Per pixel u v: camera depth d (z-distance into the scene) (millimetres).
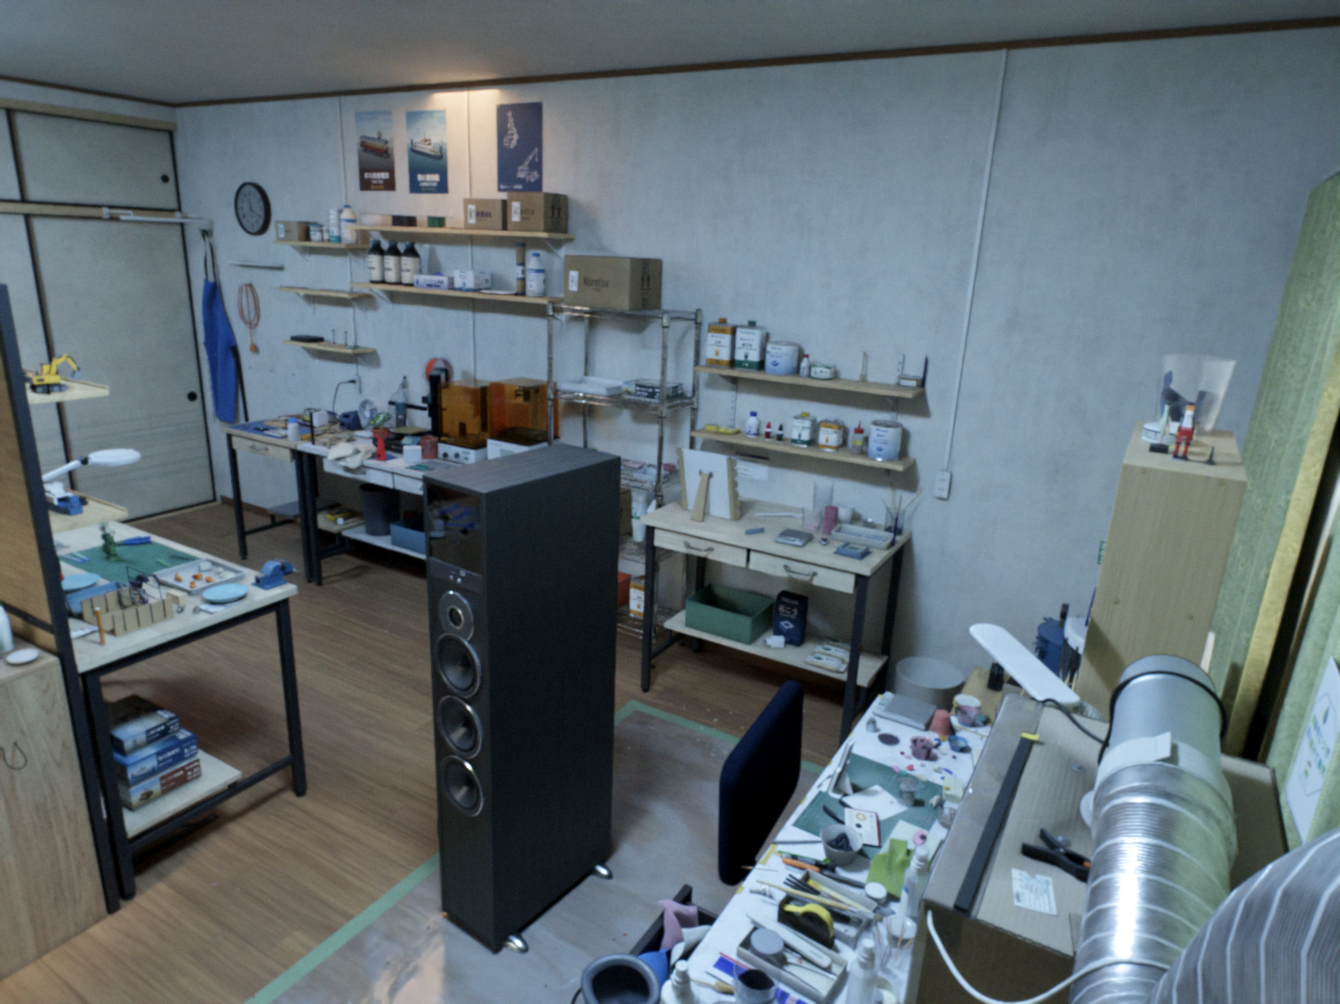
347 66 3515
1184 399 1572
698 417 3534
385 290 4298
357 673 3458
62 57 3596
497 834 2031
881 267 3008
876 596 3311
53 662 1962
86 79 4127
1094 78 2556
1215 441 1473
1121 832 691
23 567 1976
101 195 4624
